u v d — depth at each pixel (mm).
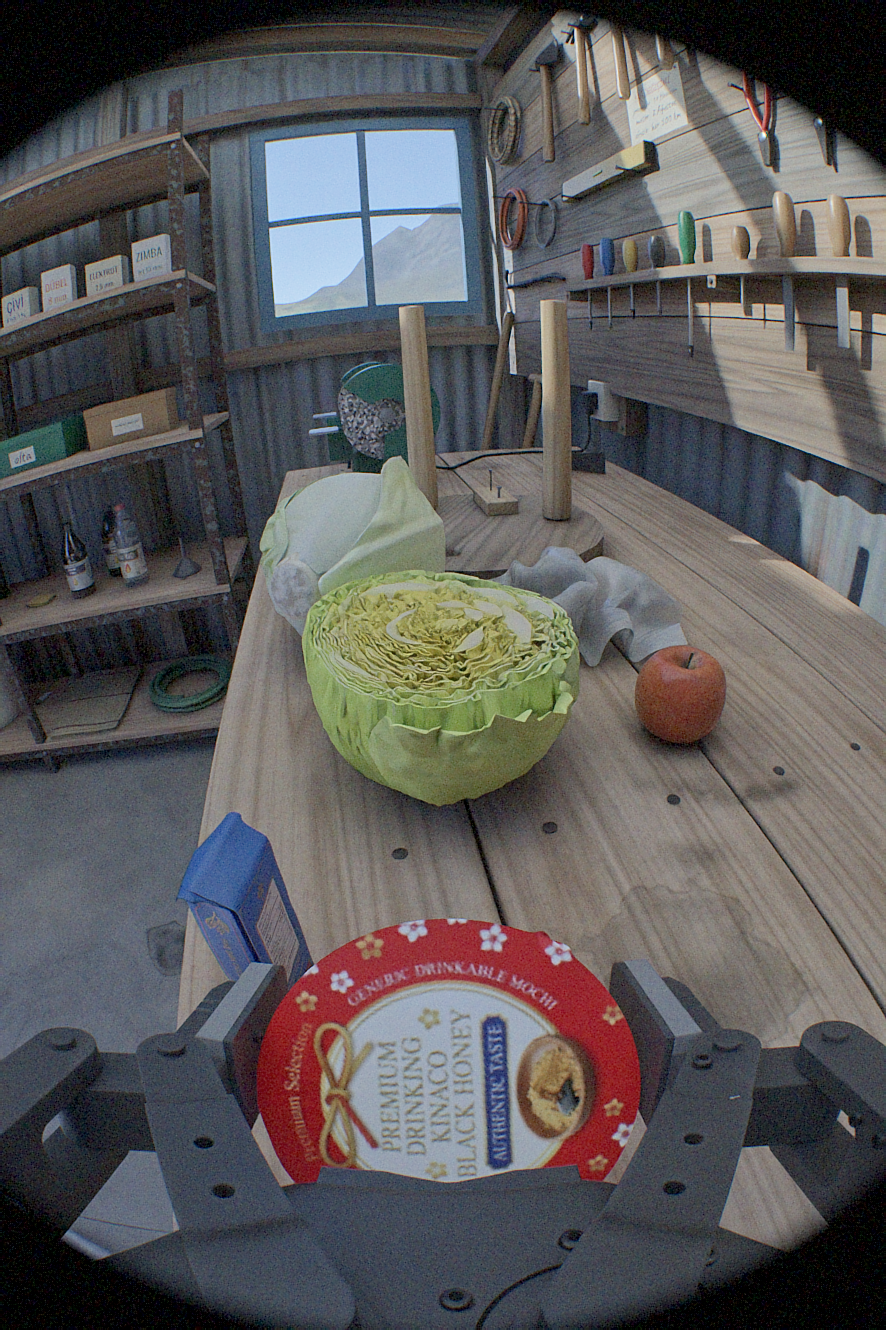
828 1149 56
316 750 406
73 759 1825
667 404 930
